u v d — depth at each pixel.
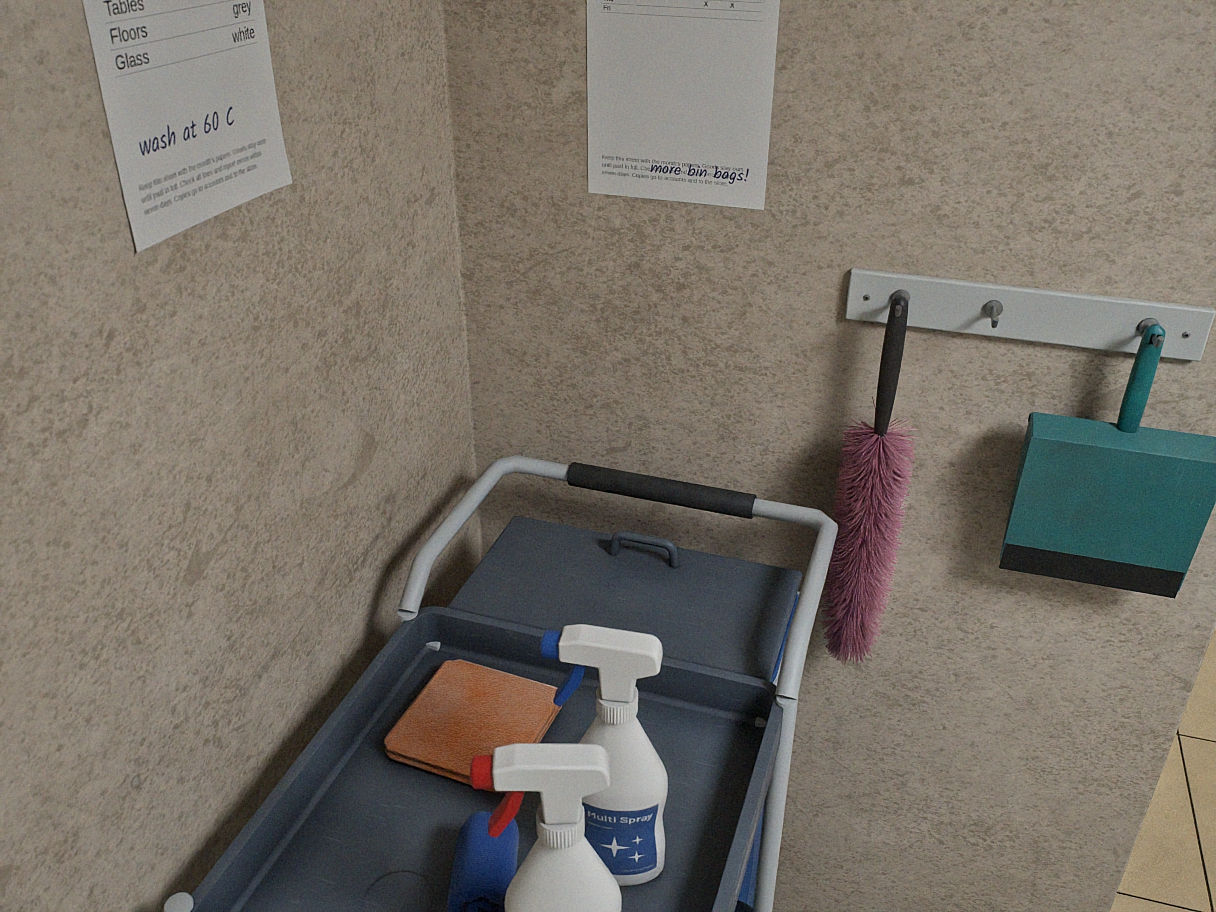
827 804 1.665
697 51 1.168
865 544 1.314
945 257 1.201
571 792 0.757
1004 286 1.189
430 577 1.451
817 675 1.546
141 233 0.815
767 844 1.206
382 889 0.971
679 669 1.152
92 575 0.824
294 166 0.999
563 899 0.801
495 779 0.747
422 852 1.006
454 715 1.128
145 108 0.801
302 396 1.073
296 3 0.963
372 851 1.006
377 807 1.051
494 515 1.574
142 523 0.871
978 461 1.310
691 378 1.368
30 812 0.800
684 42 1.167
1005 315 1.201
